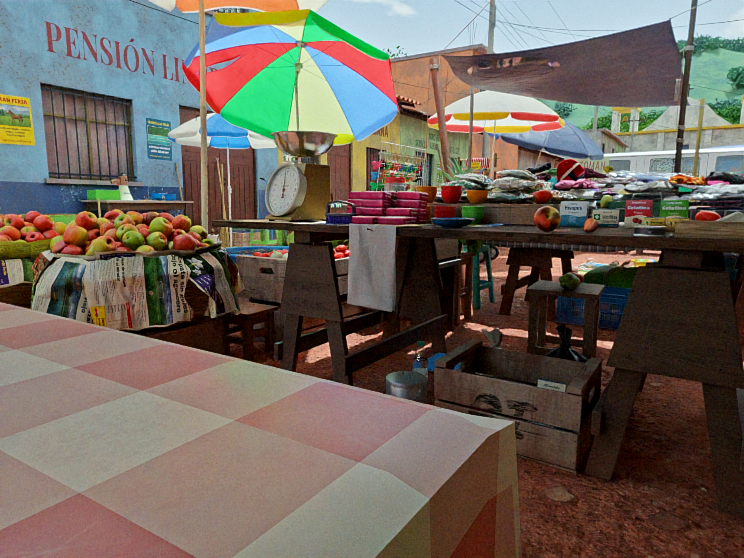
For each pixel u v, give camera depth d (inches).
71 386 4.79
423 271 104.46
